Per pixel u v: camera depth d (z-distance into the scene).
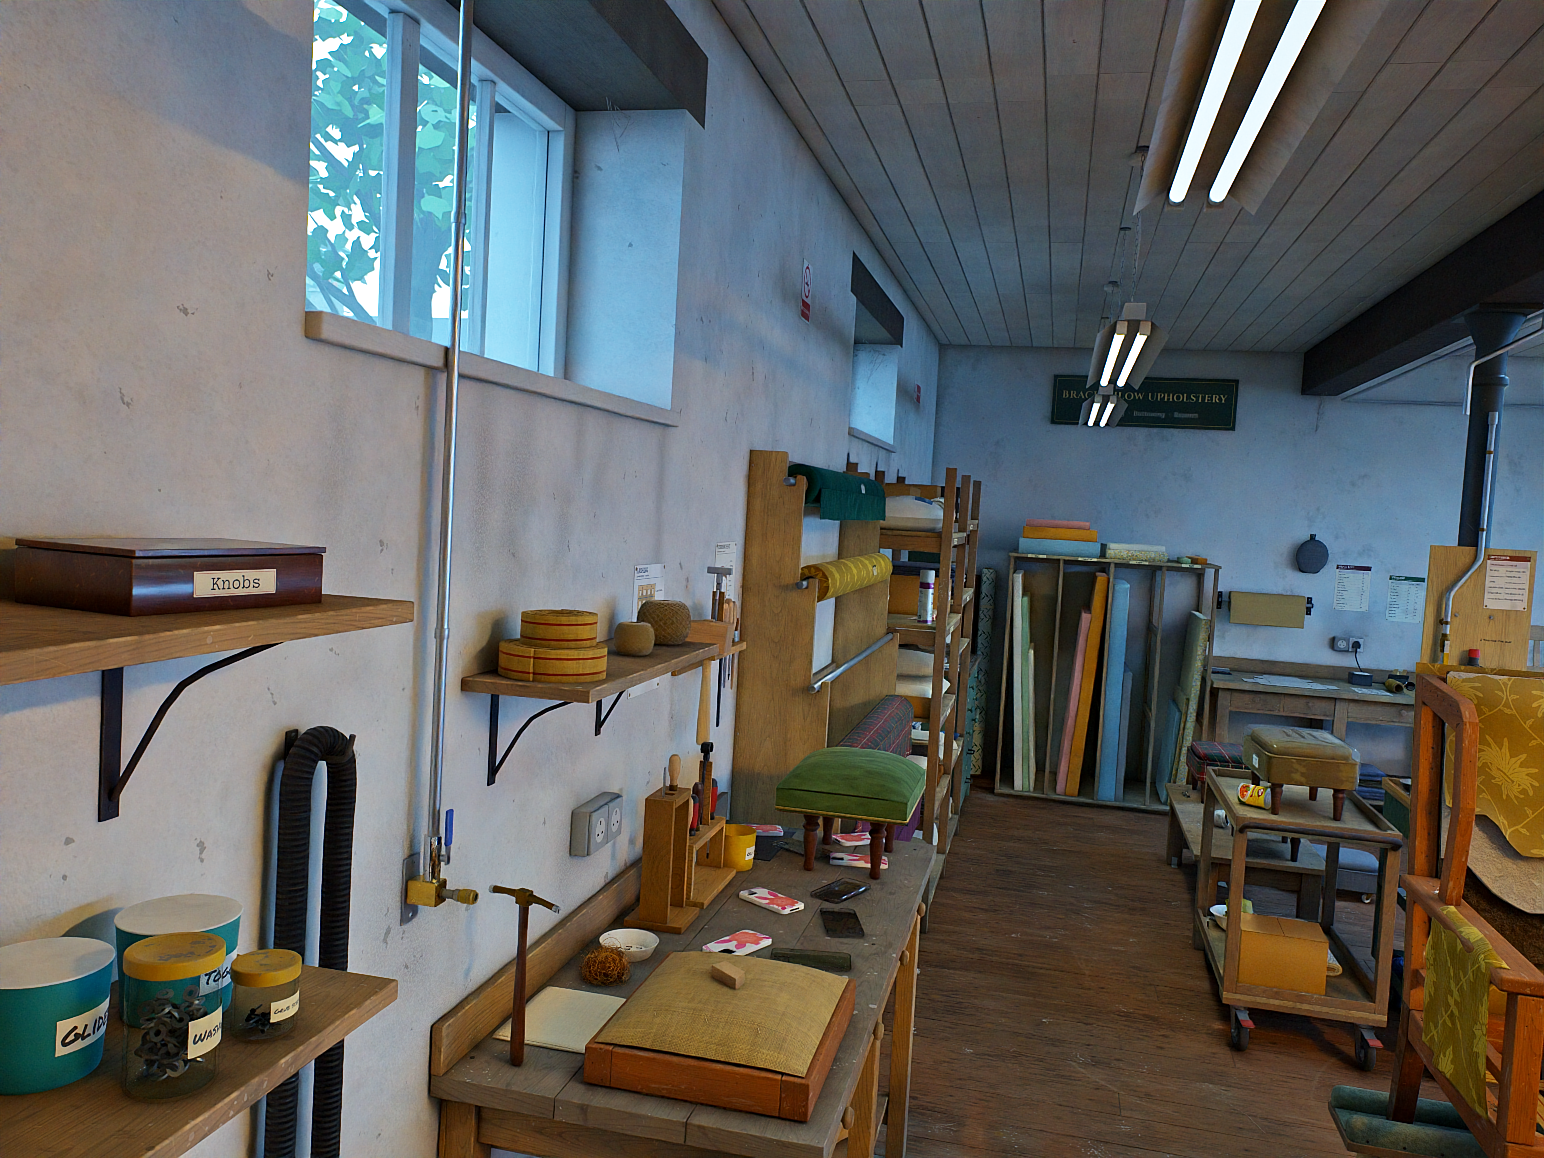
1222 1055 4.136
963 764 6.981
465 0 1.697
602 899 2.521
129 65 1.163
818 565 3.656
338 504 1.543
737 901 2.774
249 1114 1.455
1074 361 8.267
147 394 1.212
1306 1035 4.344
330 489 1.524
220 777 1.359
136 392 1.198
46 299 1.087
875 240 5.337
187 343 1.262
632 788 2.730
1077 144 3.827
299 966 1.125
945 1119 3.586
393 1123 1.791
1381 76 3.134
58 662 0.802
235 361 1.336
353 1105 1.680
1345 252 5.085
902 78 3.329
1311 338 7.364
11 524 1.067
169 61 1.212
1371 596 7.885
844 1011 2.076
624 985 2.263
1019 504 8.394
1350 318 6.606
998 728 8.493
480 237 2.478
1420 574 7.811
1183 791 6.306
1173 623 8.184
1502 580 4.692
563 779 2.332
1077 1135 3.539
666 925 2.549
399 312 2.183
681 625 2.449
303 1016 1.165
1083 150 3.885
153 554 0.987
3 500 1.058
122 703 1.203
